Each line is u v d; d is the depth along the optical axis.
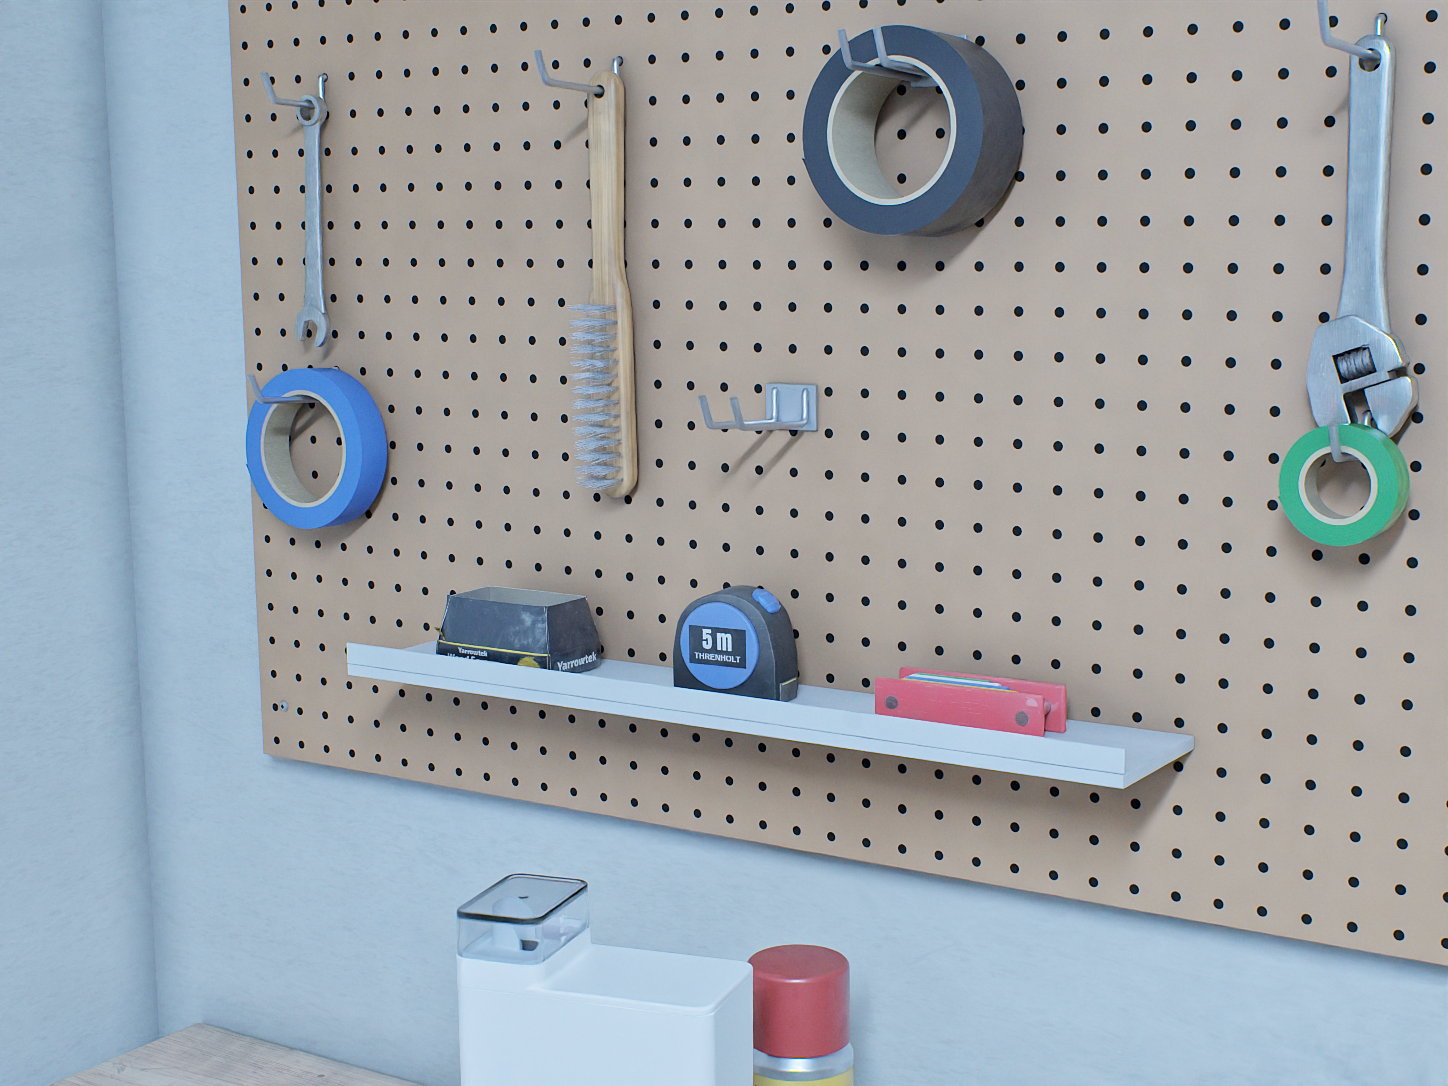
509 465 1.478
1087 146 1.216
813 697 1.335
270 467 1.556
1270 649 1.197
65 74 1.647
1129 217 1.208
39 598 1.664
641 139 1.382
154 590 1.728
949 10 1.252
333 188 1.532
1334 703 1.182
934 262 1.279
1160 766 1.190
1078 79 1.214
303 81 1.534
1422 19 1.107
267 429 1.552
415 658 1.417
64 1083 1.642
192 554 1.698
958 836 1.323
